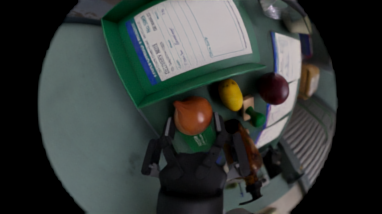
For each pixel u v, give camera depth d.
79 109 0.063
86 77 0.080
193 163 0.089
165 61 0.139
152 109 0.193
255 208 0.182
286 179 0.213
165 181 0.076
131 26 0.099
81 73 0.068
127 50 0.124
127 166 0.116
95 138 0.080
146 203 0.091
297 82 0.153
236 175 0.068
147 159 0.100
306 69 0.384
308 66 0.349
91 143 0.069
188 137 0.216
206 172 0.071
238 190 0.416
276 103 0.110
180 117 0.132
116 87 0.157
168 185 0.071
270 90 0.113
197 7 0.090
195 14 0.098
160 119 0.207
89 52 0.079
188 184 0.070
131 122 0.180
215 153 0.087
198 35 0.118
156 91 0.168
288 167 0.254
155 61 0.138
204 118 0.126
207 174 0.073
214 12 0.094
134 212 0.052
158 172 0.090
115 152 0.107
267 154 0.335
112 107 0.136
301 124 0.456
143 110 0.194
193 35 0.118
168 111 0.196
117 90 0.159
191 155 0.097
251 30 0.105
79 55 0.057
